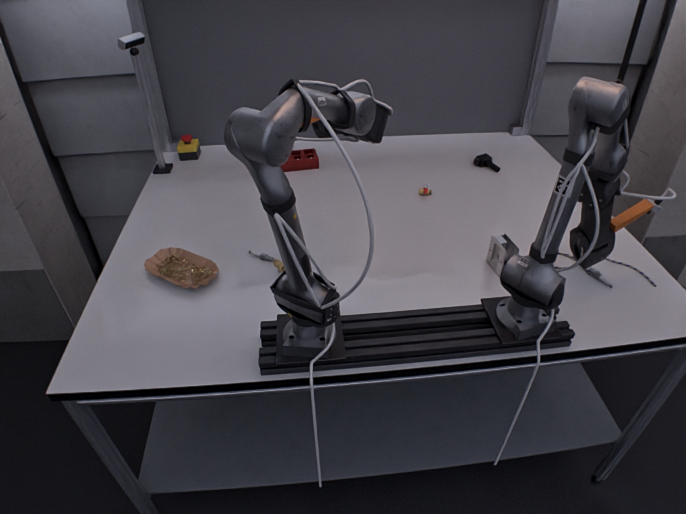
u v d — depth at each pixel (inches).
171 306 41.09
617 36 68.67
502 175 60.73
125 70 66.47
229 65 62.21
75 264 76.13
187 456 50.55
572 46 69.33
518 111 70.58
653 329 38.13
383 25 61.05
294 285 31.07
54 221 70.16
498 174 60.96
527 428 53.01
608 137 31.50
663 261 76.08
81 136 72.94
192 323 39.41
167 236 49.91
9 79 59.21
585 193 36.56
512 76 67.04
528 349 36.41
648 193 70.95
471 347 35.42
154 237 49.77
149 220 52.52
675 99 63.38
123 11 61.52
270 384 34.92
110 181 79.37
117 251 47.77
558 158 83.69
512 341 35.11
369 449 51.35
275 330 36.62
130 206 82.77
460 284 43.27
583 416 54.01
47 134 72.13
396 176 60.51
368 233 50.08
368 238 49.34
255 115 22.39
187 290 42.83
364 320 37.75
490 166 61.66
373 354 34.67
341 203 55.12
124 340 37.78
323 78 64.68
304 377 34.84
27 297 69.74
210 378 34.74
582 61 70.89
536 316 35.66
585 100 26.97
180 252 46.49
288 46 61.52
